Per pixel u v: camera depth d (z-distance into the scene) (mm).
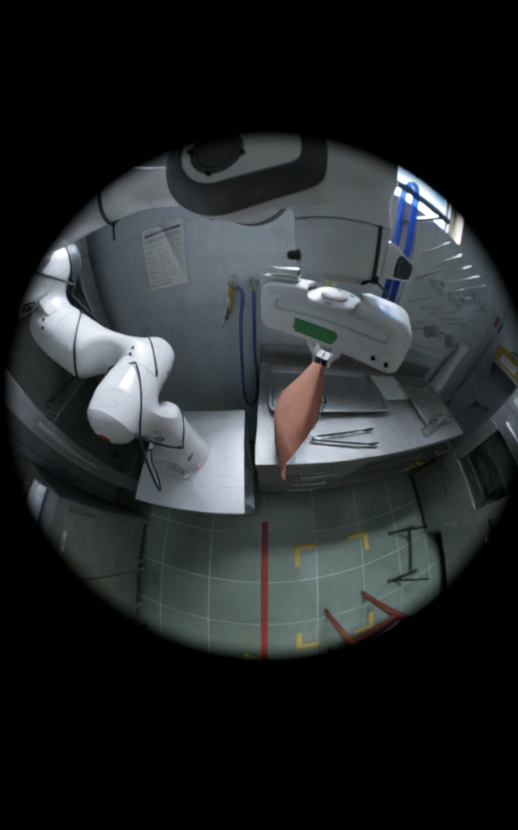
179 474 409
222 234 365
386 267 78
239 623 305
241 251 424
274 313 191
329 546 772
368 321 122
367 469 748
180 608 315
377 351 142
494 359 376
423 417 528
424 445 444
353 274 85
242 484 418
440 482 681
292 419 305
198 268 457
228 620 316
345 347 167
